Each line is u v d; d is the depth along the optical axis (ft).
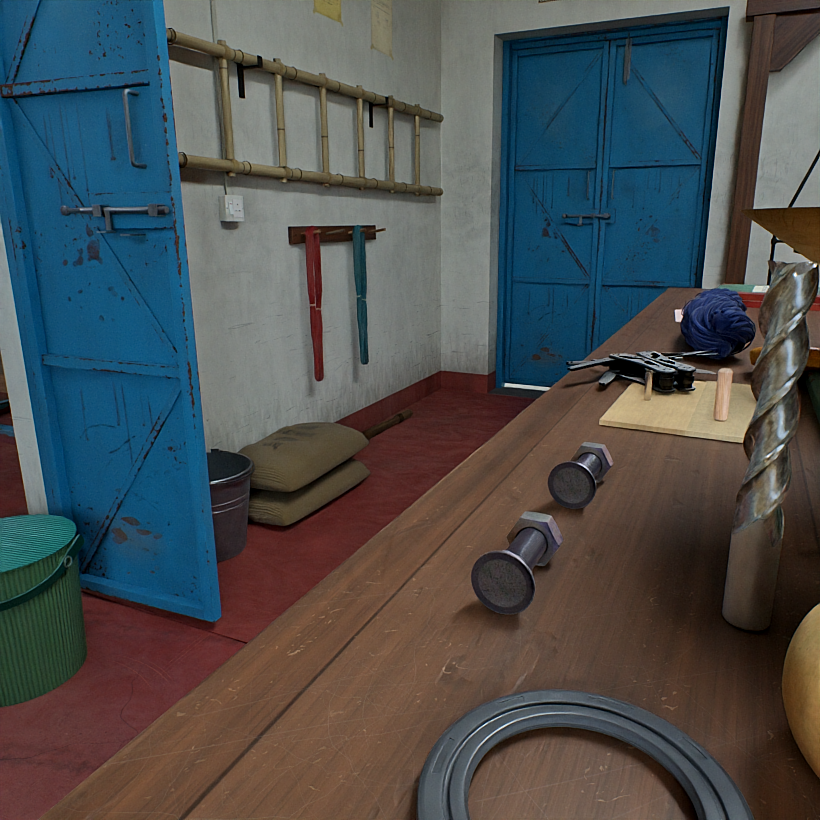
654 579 0.985
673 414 1.766
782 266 0.753
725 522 1.170
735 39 10.668
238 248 8.171
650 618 0.889
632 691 0.751
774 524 0.826
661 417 1.740
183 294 5.113
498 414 12.397
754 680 0.769
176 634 5.822
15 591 4.784
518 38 12.454
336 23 9.522
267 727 0.699
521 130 13.101
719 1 10.637
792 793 0.617
